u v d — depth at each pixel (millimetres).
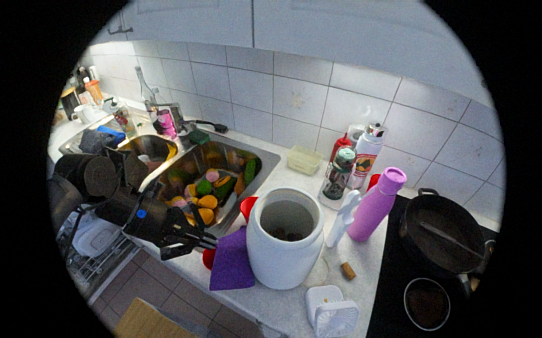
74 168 218
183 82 926
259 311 452
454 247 558
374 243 584
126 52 961
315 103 704
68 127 1016
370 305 462
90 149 818
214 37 358
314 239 353
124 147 893
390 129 640
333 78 620
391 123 626
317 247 380
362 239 573
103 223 1014
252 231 402
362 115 655
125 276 1273
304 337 414
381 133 556
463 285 417
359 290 489
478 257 482
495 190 570
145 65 964
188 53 803
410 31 227
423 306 448
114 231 1114
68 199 205
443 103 514
